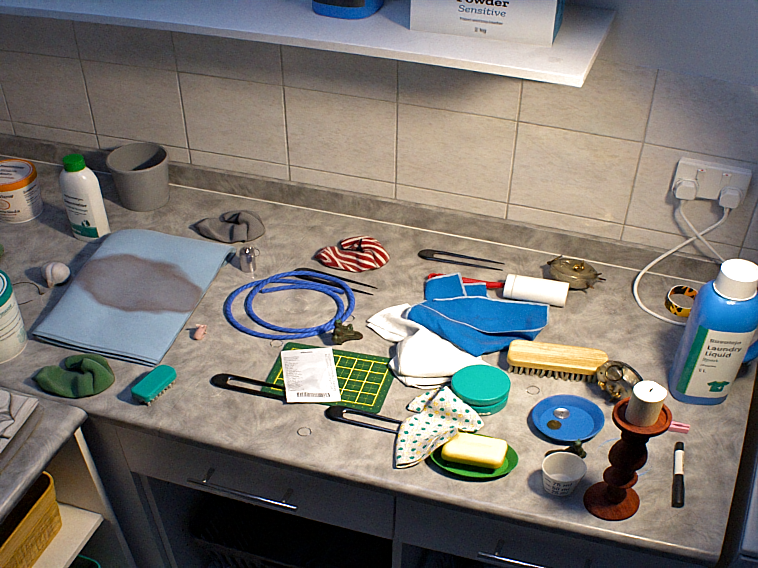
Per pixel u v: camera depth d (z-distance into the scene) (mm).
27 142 2093
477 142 1753
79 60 1894
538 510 1413
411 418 1537
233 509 2111
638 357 1655
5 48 1929
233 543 2137
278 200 1990
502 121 1703
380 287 1795
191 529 1943
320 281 1801
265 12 1471
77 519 1786
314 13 1466
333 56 1712
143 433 1610
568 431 1524
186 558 2050
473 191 1837
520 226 1846
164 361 1650
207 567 2184
